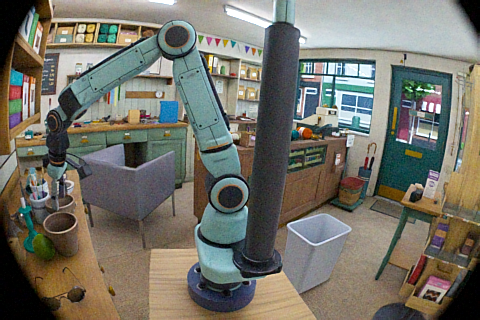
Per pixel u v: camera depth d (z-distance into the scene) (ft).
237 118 12.635
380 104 10.002
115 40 7.604
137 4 6.511
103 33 7.156
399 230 4.364
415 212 4.104
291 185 7.228
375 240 6.722
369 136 10.634
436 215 3.581
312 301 4.257
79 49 7.084
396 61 8.984
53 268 1.177
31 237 1.272
